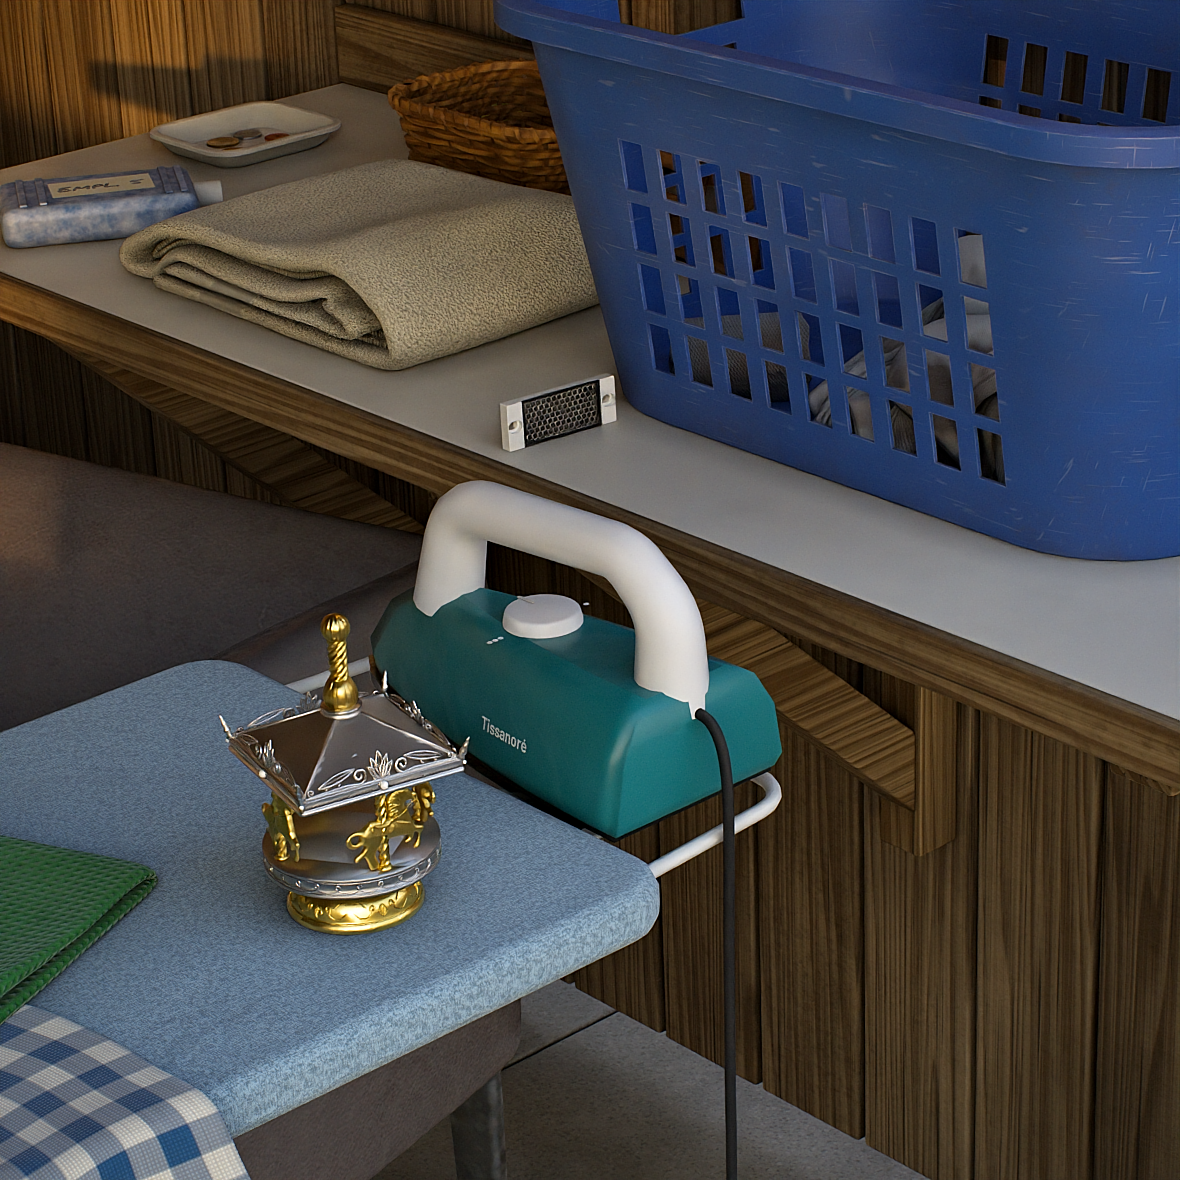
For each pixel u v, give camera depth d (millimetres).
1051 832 2490
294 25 2917
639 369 2043
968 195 1747
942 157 1749
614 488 1953
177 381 2234
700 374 2037
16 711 2420
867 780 2502
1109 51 2081
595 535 1606
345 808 1540
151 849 1583
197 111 3075
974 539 1860
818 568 1830
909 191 1781
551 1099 2969
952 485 1863
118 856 1577
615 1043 3053
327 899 1498
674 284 1976
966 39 2168
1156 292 1717
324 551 2343
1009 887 2545
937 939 2629
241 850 1578
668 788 1601
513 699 1642
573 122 1982
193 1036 1421
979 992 2609
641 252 1987
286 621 2225
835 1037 2767
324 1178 2276
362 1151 2311
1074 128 1663
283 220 2298
